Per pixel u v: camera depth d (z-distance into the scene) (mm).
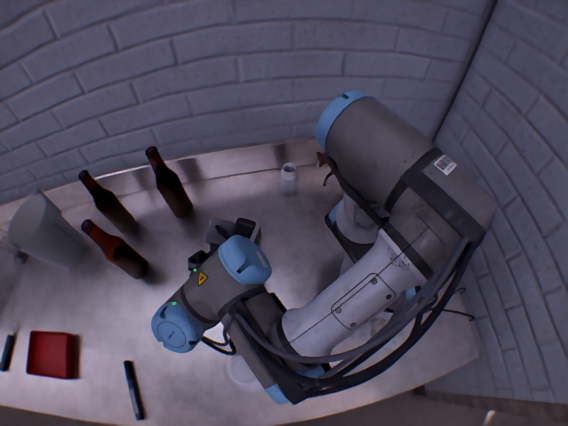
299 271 575
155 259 582
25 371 377
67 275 539
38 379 374
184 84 527
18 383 356
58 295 505
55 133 508
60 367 402
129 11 342
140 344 467
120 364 435
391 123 193
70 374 390
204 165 667
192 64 489
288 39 483
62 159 587
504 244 558
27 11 253
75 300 505
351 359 164
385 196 197
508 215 536
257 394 428
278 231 630
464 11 422
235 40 464
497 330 572
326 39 494
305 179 717
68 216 645
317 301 215
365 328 493
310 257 594
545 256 416
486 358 604
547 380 364
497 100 498
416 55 542
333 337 199
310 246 609
